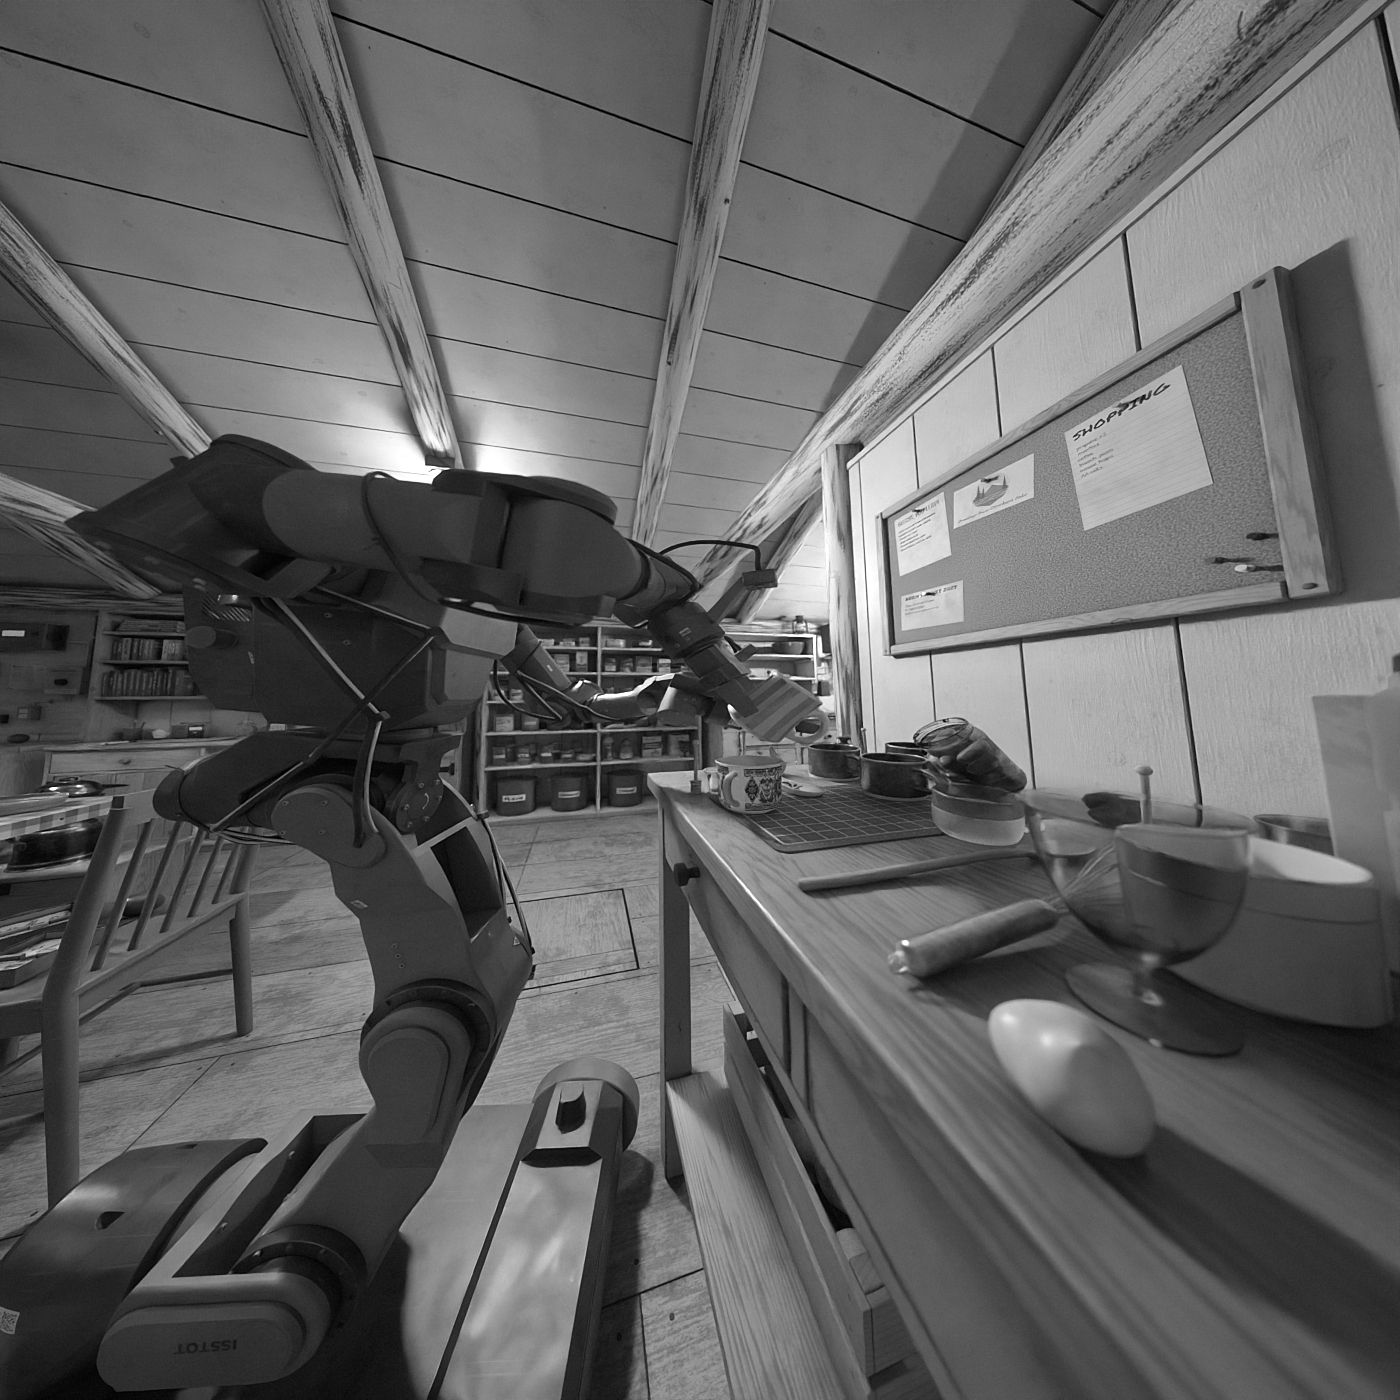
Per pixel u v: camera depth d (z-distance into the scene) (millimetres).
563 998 1129
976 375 733
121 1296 412
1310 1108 150
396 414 1757
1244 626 432
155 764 2202
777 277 1468
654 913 1568
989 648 704
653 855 2141
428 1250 521
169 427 1611
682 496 2318
